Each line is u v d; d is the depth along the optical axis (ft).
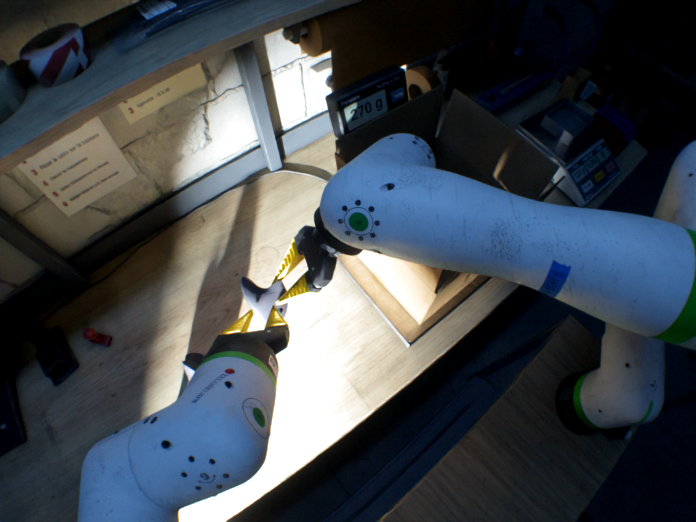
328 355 2.872
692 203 1.104
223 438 0.957
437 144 2.862
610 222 0.997
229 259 3.288
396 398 5.463
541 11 4.761
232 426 0.986
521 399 2.594
